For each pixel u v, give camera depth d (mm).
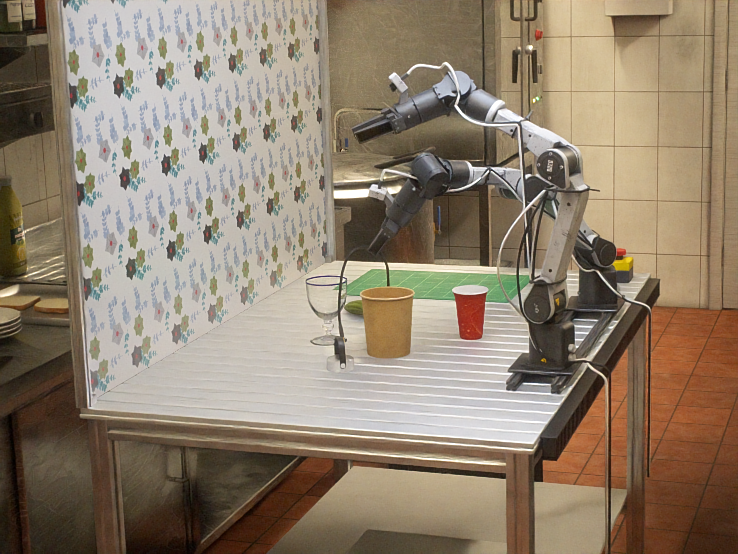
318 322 3482
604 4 6751
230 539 4375
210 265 3424
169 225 3217
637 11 6579
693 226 6835
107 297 2970
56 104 2753
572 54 6847
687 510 4488
